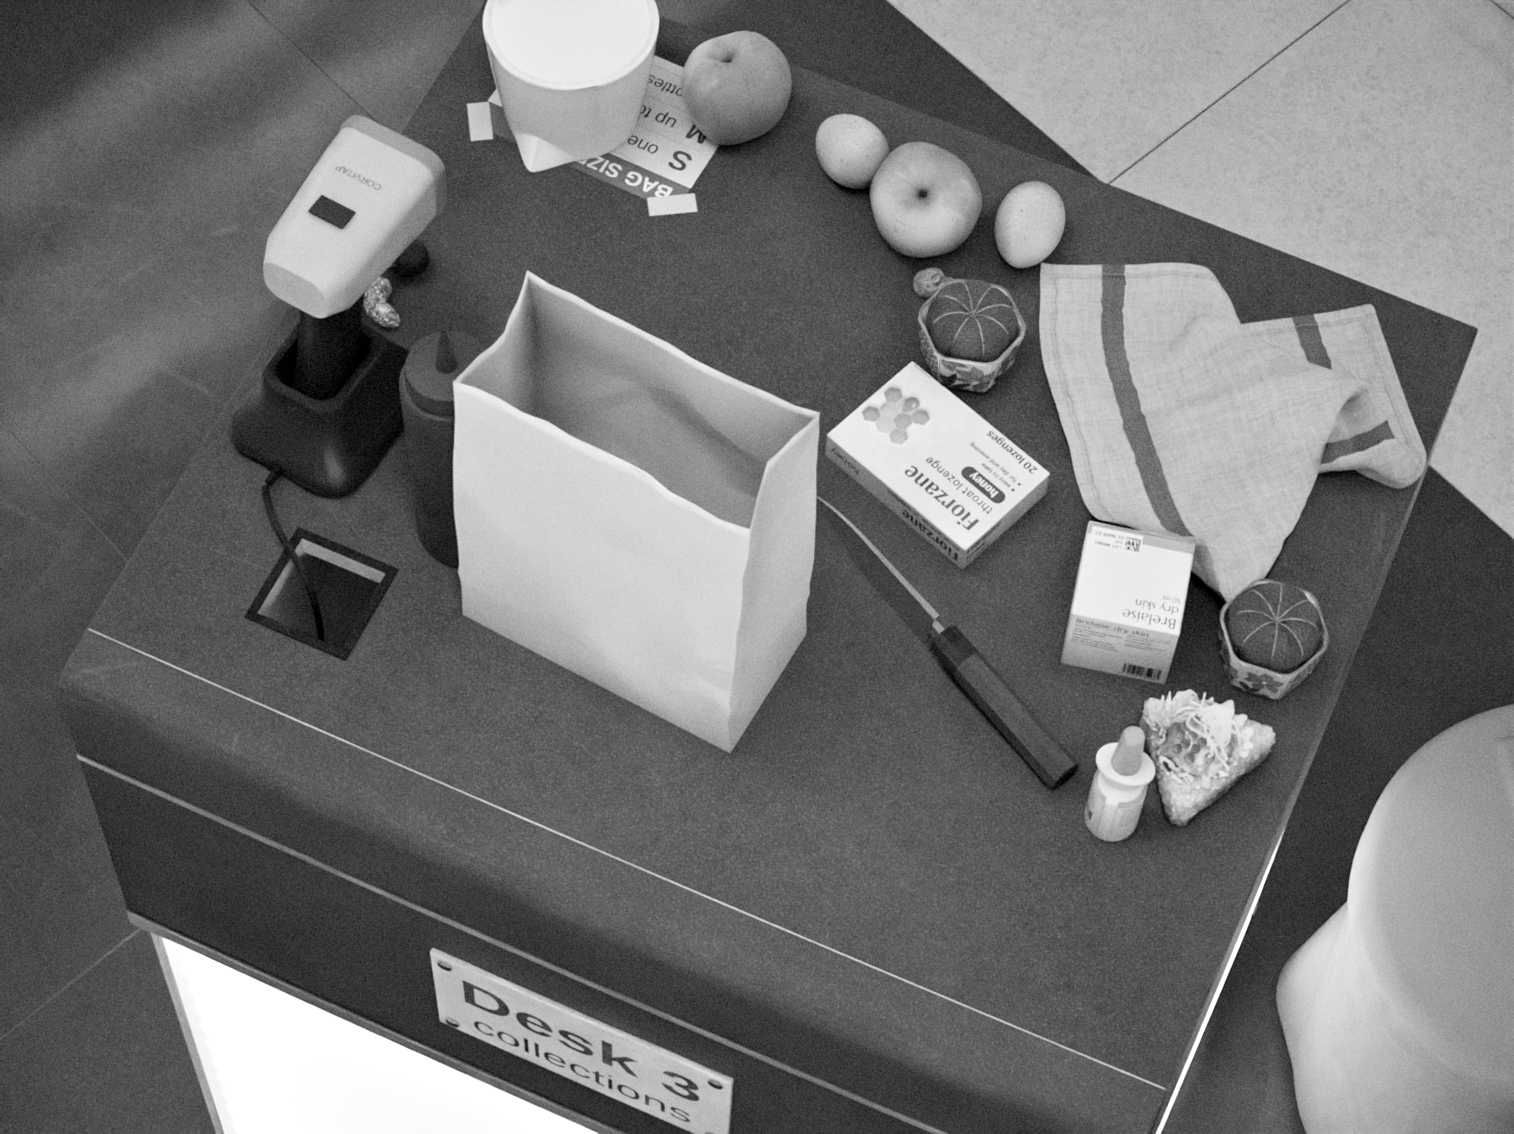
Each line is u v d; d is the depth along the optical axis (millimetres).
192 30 3450
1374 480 2040
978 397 2060
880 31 3476
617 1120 2139
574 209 2121
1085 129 3421
